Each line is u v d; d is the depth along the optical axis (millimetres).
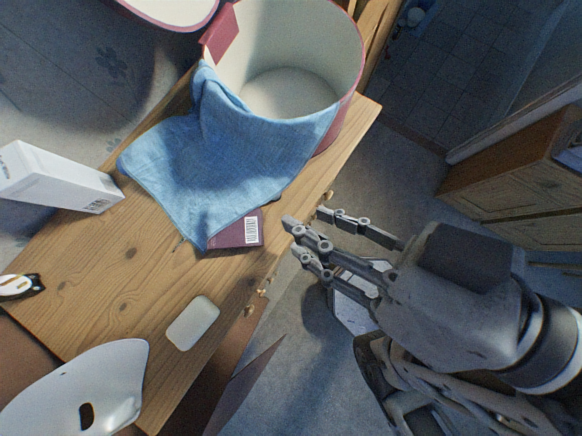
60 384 227
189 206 314
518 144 867
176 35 329
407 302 97
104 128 318
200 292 292
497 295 89
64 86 254
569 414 77
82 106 280
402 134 1351
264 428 1046
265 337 1125
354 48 251
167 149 298
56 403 223
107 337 282
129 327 284
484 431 1043
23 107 236
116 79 295
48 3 210
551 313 85
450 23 1520
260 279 296
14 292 258
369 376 293
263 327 1134
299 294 1166
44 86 240
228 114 227
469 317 84
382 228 1236
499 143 996
